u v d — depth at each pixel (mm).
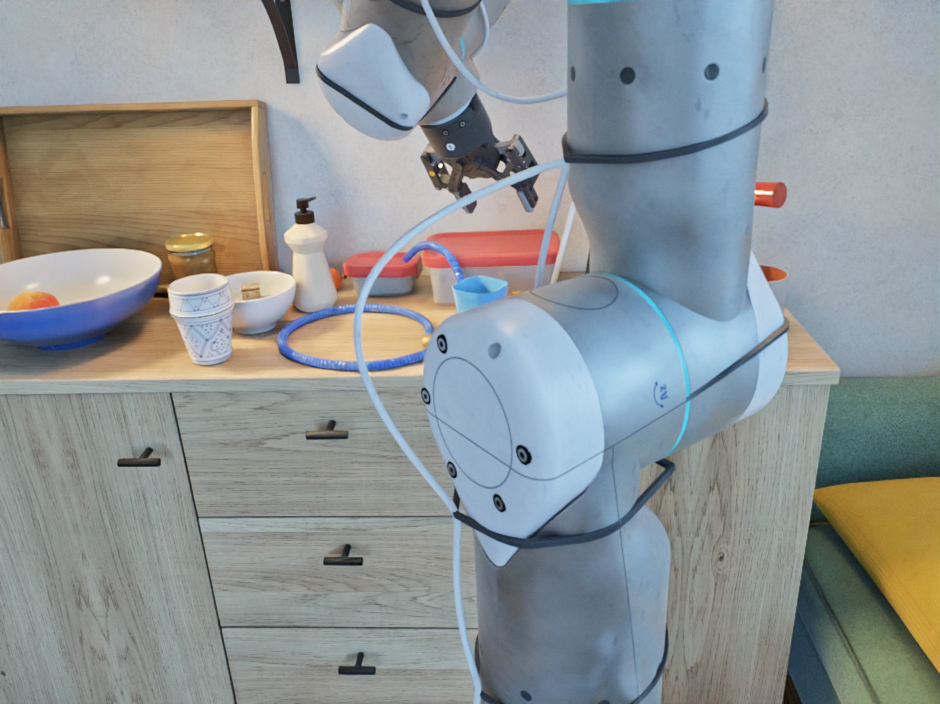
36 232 1378
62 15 1283
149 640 1251
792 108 1274
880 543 1127
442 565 1159
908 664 1034
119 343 1172
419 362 1064
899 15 1213
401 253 1347
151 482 1130
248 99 1318
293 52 1280
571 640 459
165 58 1300
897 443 1298
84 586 1214
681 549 1123
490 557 468
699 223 412
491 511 431
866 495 1207
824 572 1212
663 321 427
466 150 894
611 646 463
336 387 1043
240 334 1185
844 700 1067
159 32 1284
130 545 1177
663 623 495
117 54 1302
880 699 1011
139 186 1350
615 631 459
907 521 1128
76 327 1078
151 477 1126
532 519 414
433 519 1127
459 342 412
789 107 1274
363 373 431
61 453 1118
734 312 448
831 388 1316
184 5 1266
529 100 524
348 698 1277
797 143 1295
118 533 1170
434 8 575
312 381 1041
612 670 471
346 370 1050
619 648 466
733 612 1162
